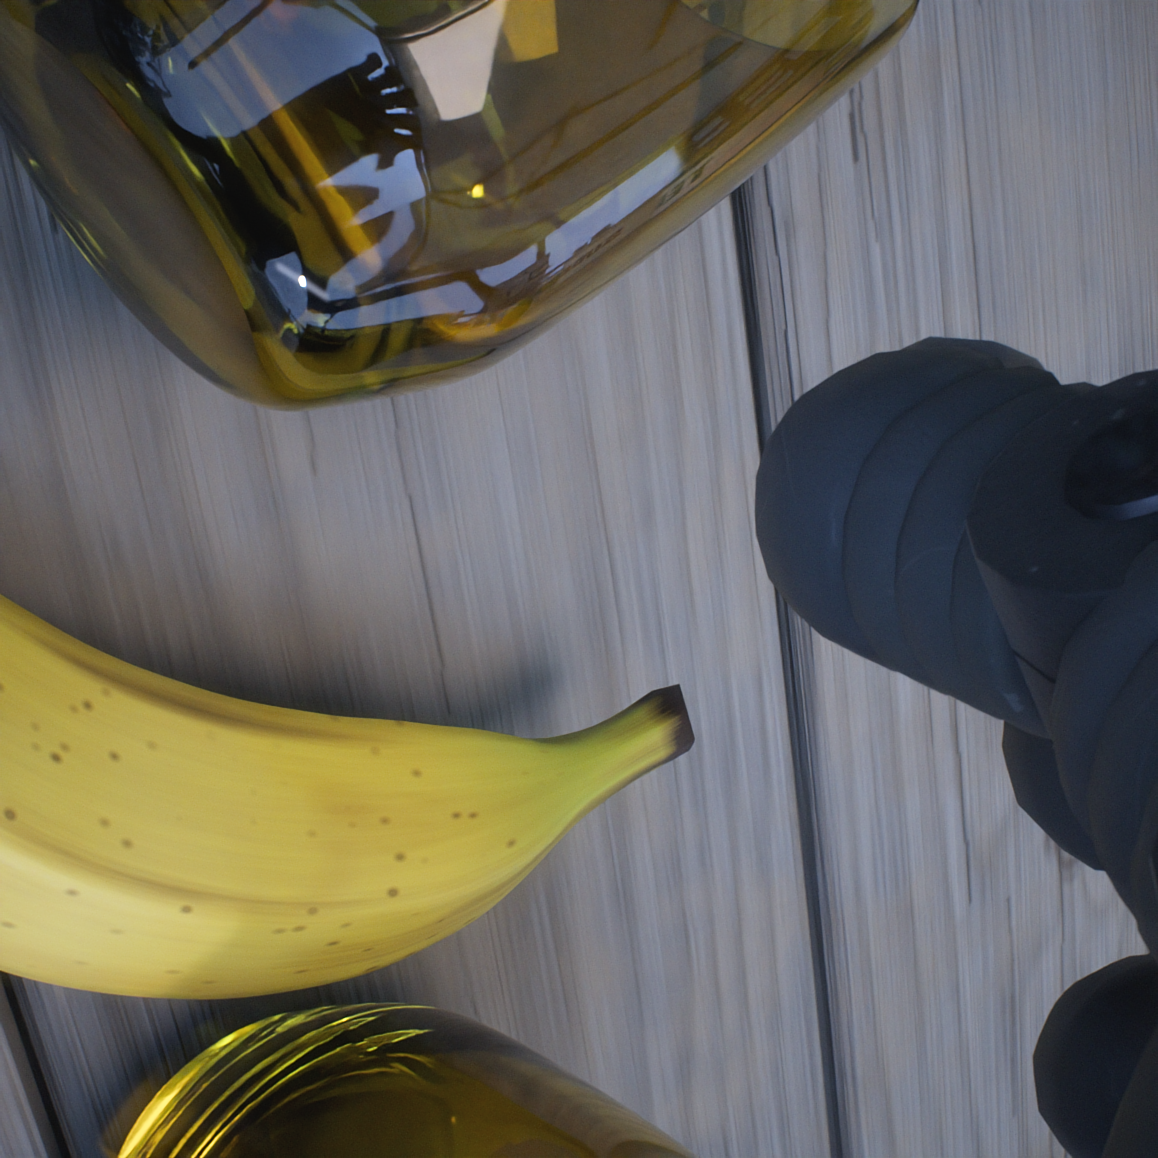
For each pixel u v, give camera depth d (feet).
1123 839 0.230
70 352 0.952
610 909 1.252
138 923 0.907
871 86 1.205
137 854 0.893
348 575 1.077
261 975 0.977
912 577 0.277
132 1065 1.075
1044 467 0.263
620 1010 1.280
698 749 1.261
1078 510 0.254
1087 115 1.325
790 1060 1.392
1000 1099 1.556
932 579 0.274
